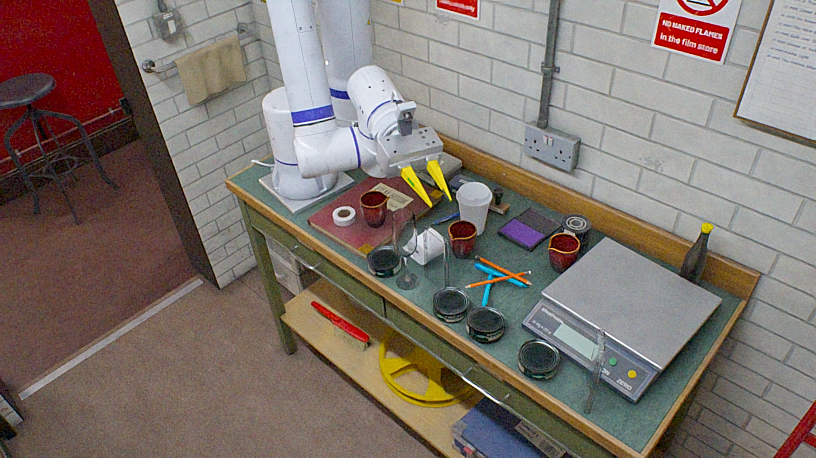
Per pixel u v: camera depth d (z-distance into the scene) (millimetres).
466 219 1526
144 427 2190
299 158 1307
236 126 2411
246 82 2355
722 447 1644
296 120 1306
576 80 1380
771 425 1478
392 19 1716
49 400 2307
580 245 1466
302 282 2486
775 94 1051
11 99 2769
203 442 2129
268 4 1250
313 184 1690
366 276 1475
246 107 2407
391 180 1734
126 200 3328
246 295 2691
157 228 3112
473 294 1404
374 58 1867
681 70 1187
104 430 2189
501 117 1611
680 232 1387
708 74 1152
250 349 2449
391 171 1167
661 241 1418
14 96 2808
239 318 2586
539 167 1605
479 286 1422
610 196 1483
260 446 2104
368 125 1241
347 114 1597
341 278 1646
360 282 1571
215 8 2119
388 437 2101
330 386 2284
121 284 2799
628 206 1458
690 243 1372
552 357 1214
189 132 2261
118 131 3726
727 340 1446
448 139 1788
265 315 2590
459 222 1488
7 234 3161
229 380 2335
